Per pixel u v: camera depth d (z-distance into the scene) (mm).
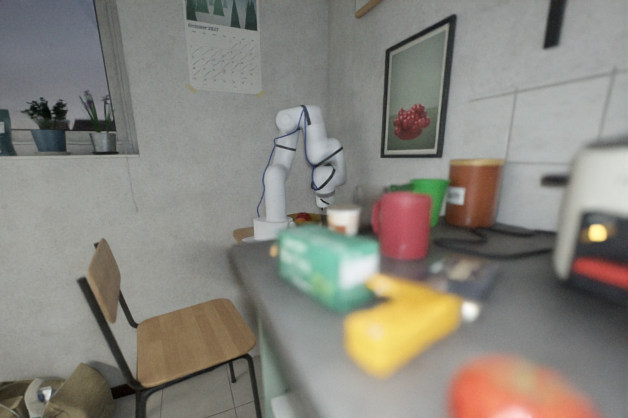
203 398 1251
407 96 874
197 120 1151
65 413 1024
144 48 1031
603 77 469
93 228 1092
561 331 257
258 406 963
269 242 538
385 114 970
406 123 890
